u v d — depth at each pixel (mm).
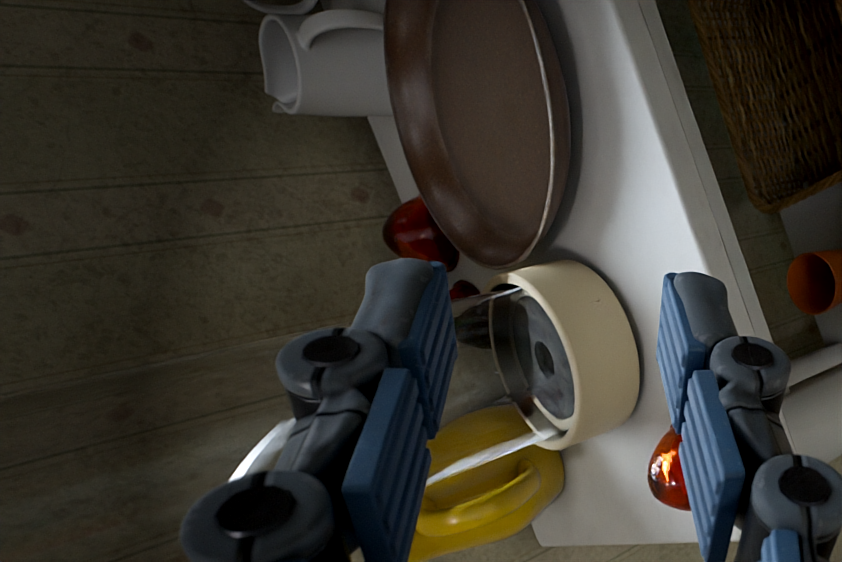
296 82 511
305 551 77
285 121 562
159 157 500
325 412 94
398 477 95
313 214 565
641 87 358
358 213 589
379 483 87
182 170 508
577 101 395
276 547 75
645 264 401
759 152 813
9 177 444
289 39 448
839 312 888
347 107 494
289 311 542
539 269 416
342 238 577
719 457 100
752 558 100
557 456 542
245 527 75
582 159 409
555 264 427
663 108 365
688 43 914
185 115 515
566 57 389
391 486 91
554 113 371
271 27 471
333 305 564
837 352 891
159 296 487
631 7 361
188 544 73
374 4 518
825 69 784
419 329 111
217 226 518
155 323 483
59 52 471
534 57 400
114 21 495
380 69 489
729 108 795
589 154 403
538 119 417
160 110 505
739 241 921
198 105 522
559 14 381
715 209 437
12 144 448
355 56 475
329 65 465
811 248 885
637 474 482
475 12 424
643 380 440
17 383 432
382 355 103
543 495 531
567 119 390
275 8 534
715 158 914
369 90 492
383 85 496
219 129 529
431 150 503
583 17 369
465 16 433
